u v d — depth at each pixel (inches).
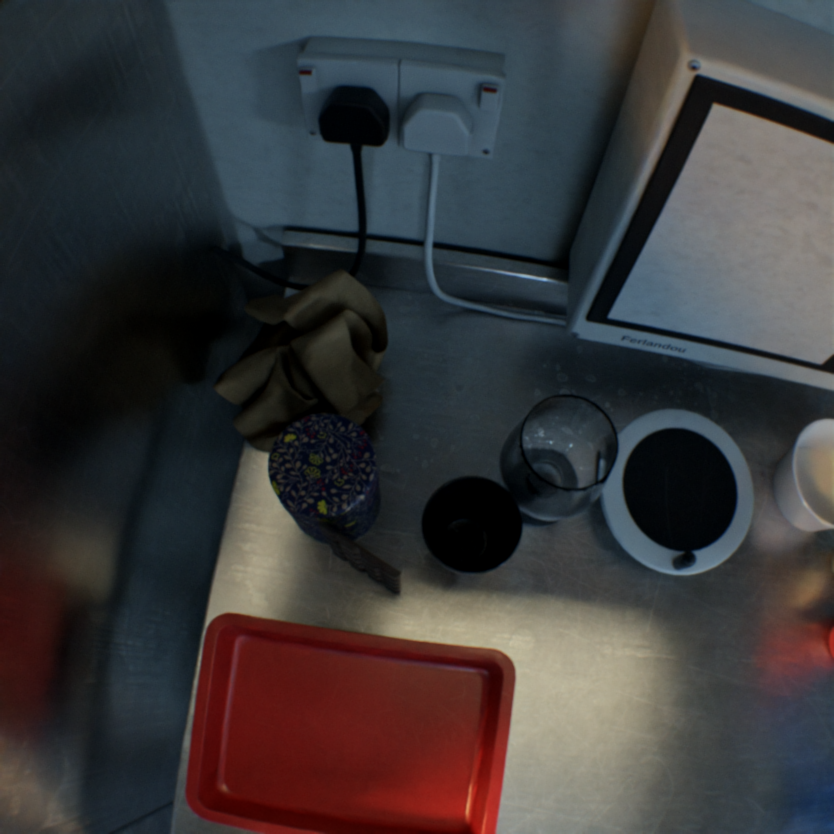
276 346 25.18
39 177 11.78
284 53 17.20
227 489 30.00
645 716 21.31
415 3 15.03
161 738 23.69
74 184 13.25
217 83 18.53
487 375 25.79
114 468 18.23
